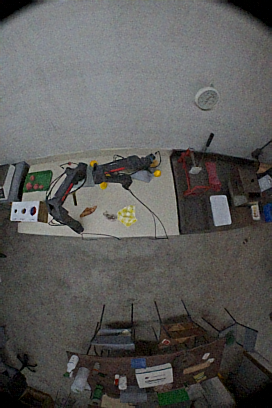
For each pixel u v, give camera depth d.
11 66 0.260
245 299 1.482
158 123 0.784
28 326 1.351
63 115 0.660
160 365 0.732
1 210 1.915
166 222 0.976
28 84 0.390
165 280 1.654
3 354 1.006
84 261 1.724
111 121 0.764
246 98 0.456
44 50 0.257
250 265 1.648
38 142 0.855
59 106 0.587
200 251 1.753
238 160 1.090
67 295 1.576
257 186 0.827
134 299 1.583
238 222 0.969
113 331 1.079
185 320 1.465
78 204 1.014
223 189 1.051
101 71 0.424
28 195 1.038
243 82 0.370
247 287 1.543
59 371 1.088
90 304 1.552
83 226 0.968
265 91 0.357
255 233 1.796
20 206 0.869
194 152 1.058
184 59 0.348
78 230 0.893
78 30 0.215
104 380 0.661
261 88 0.353
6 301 1.447
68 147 0.984
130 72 0.439
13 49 0.190
